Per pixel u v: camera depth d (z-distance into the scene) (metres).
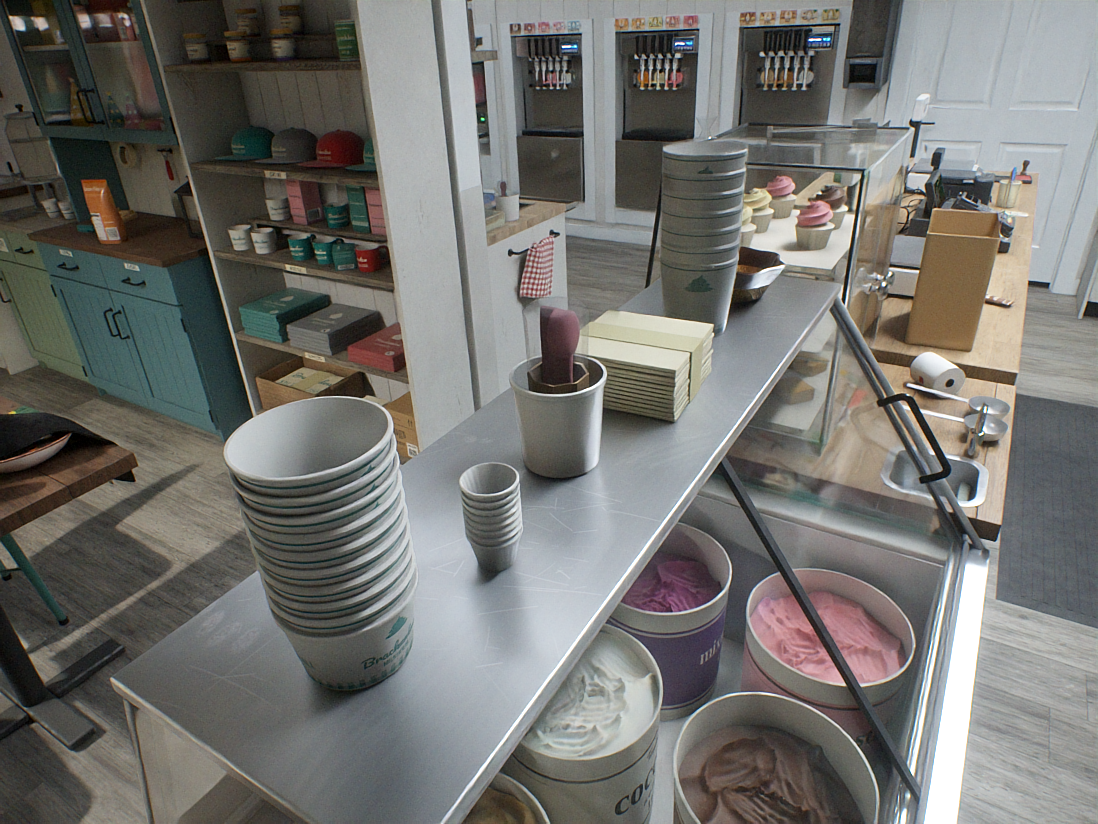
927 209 2.357
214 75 2.762
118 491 2.954
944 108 4.375
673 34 4.945
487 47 5.708
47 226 3.438
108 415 3.554
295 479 0.370
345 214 2.772
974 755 1.755
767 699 1.000
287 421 0.446
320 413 0.452
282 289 3.243
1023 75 4.116
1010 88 4.167
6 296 3.937
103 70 3.297
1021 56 4.083
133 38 2.881
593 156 5.626
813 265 1.200
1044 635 2.071
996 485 1.199
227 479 2.995
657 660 1.193
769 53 4.688
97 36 2.996
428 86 2.342
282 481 0.370
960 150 4.424
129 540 2.662
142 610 2.334
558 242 3.208
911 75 4.364
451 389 2.802
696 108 5.057
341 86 2.595
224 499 2.867
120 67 3.223
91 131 3.065
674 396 0.725
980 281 1.553
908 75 4.333
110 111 3.141
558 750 0.982
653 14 4.959
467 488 0.538
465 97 2.468
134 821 1.707
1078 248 4.242
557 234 3.093
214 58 2.701
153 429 3.406
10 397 3.788
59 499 1.619
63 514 2.828
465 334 2.803
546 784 0.967
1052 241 4.372
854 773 0.931
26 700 1.958
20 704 1.982
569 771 0.940
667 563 1.341
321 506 0.384
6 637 1.870
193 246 2.987
